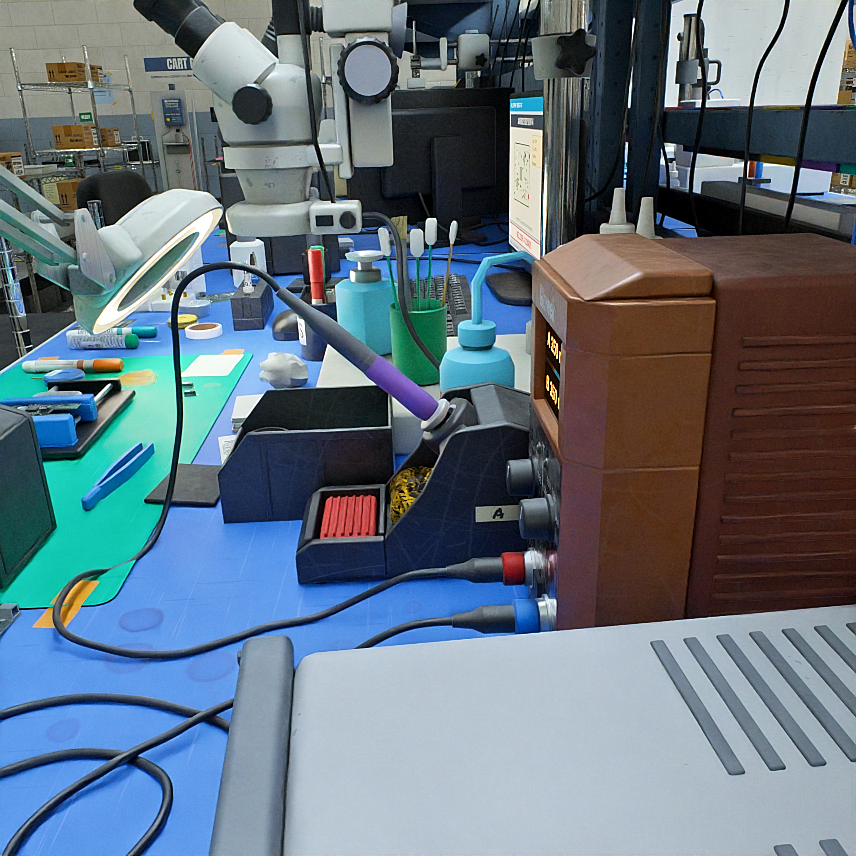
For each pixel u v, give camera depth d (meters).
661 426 0.372
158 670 0.472
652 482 0.382
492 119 1.888
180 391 0.586
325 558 0.541
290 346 1.120
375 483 0.630
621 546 0.394
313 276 1.013
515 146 1.447
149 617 0.522
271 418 0.716
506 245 1.872
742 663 0.272
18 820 0.374
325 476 0.627
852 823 0.212
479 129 1.879
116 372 1.024
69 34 7.803
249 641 0.288
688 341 0.357
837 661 0.273
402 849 0.209
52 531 0.622
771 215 1.087
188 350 1.117
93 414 0.821
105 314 0.952
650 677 0.269
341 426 0.721
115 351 1.125
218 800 0.223
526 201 1.370
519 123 1.397
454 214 1.890
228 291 1.485
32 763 0.402
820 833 0.210
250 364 1.045
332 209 0.735
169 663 0.477
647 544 0.394
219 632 0.505
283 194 0.763
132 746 0.415
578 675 0.271
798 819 0.214
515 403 0.558
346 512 0.581
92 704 0.446
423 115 1.799
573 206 0.829
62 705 0.446
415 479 0.569
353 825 0.217
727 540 0.395
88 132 5.468
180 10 0.689
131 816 0.374
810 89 0.874
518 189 1.439
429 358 0.746
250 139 0.733
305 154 0.750
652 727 0.247
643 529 0.391
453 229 0.773
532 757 0.238
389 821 0.218
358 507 0.591
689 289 0.355
